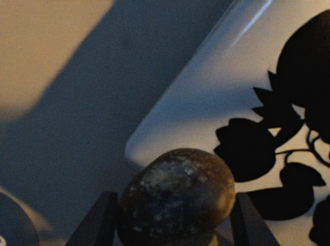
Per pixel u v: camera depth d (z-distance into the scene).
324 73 0.285
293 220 0.306
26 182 0.346
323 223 0.306
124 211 0.216
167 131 0.297
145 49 0.327
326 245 0.310
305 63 0.284
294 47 0.283
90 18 0.322
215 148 0.294
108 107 0.335
